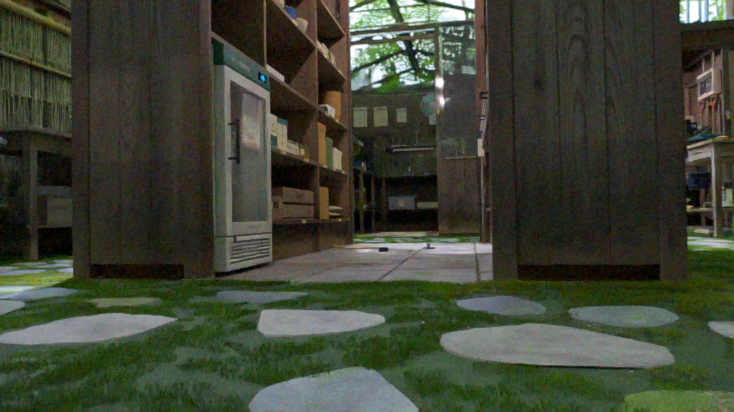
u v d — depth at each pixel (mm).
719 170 3829
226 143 1888
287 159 2789
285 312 1131
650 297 1227
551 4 1523
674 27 1449
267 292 1456
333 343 857
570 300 1207
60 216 3153
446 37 5008
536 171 1524
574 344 812
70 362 775
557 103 1515
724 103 5477
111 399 605
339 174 3847
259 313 1144
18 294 1513
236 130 1890
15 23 3731
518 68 1540
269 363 740
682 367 676
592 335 865
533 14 1533
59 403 601
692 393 591
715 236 3846
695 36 5572
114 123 1821
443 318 1033
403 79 7059
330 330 933
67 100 4182
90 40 1847
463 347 809
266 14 2637
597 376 662
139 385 661
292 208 2757
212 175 1851
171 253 1767
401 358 759
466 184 4942
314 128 3157
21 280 1889
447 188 4979
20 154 3213
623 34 1481
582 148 1499
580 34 1505
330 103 3794
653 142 1460
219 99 1888
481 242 3741
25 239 2897
